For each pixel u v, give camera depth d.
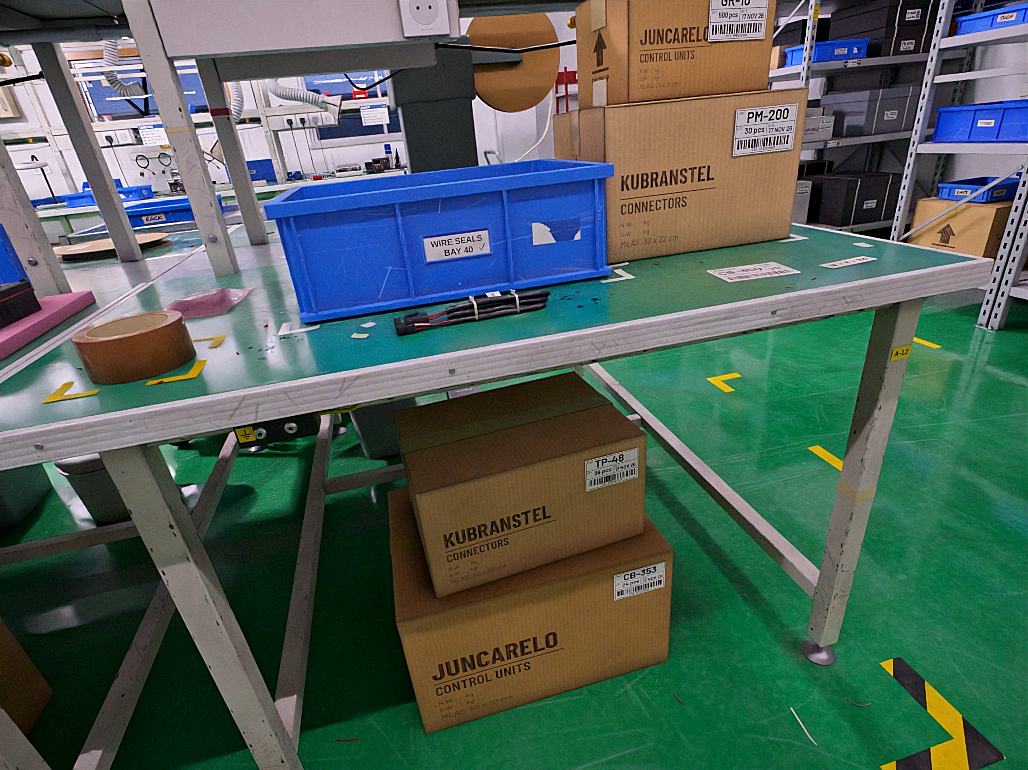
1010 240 2.276
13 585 1.484
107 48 3.747
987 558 1.259
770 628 1.144
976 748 0.901
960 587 1.193
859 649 1.082
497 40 1.600
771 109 0.787
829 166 4.179
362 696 1.089
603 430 0.933
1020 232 2.235
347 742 1.008
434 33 0.954
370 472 1.525
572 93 6.560
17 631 1.331
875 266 0.695
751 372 2.248
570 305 0.665
